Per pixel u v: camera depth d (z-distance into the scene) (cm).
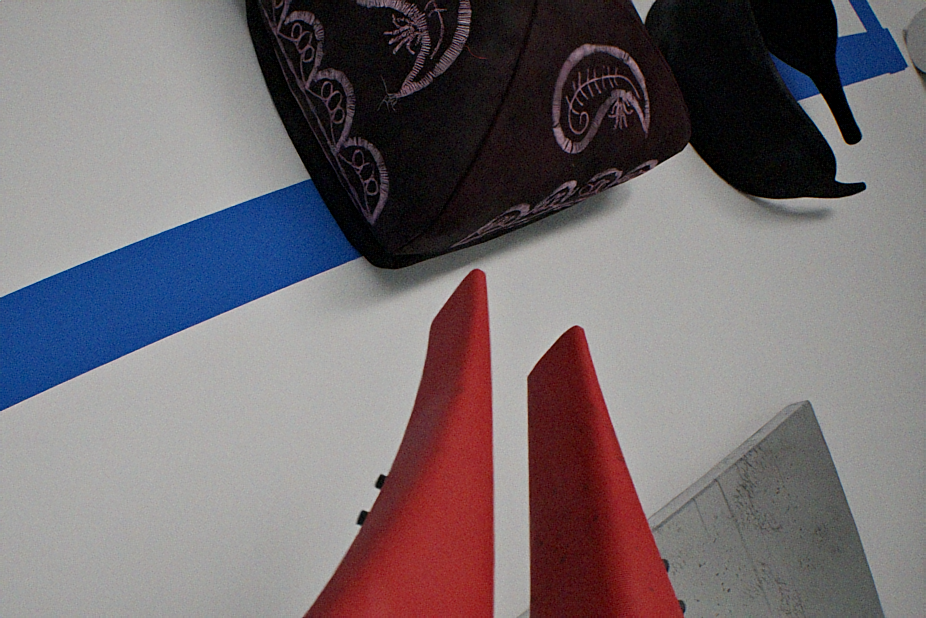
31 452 28.3
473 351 13.4
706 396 38.9
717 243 41.1
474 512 10.7
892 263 47.6
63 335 29.3
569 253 37.4
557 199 32.3
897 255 48.1
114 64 31.6
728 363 39.9
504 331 35.4
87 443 29.0
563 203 33.6
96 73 31.3
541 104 27.5
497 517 33.8
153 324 30.4
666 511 35.8
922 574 43.9
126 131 31.3
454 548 10.0
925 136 53.4
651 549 12.1
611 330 37.4
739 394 39.8
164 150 31.7
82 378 29.3
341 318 33.0
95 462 29.0
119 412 29.5
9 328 28.7
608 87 29.0
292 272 32.6
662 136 31.9
